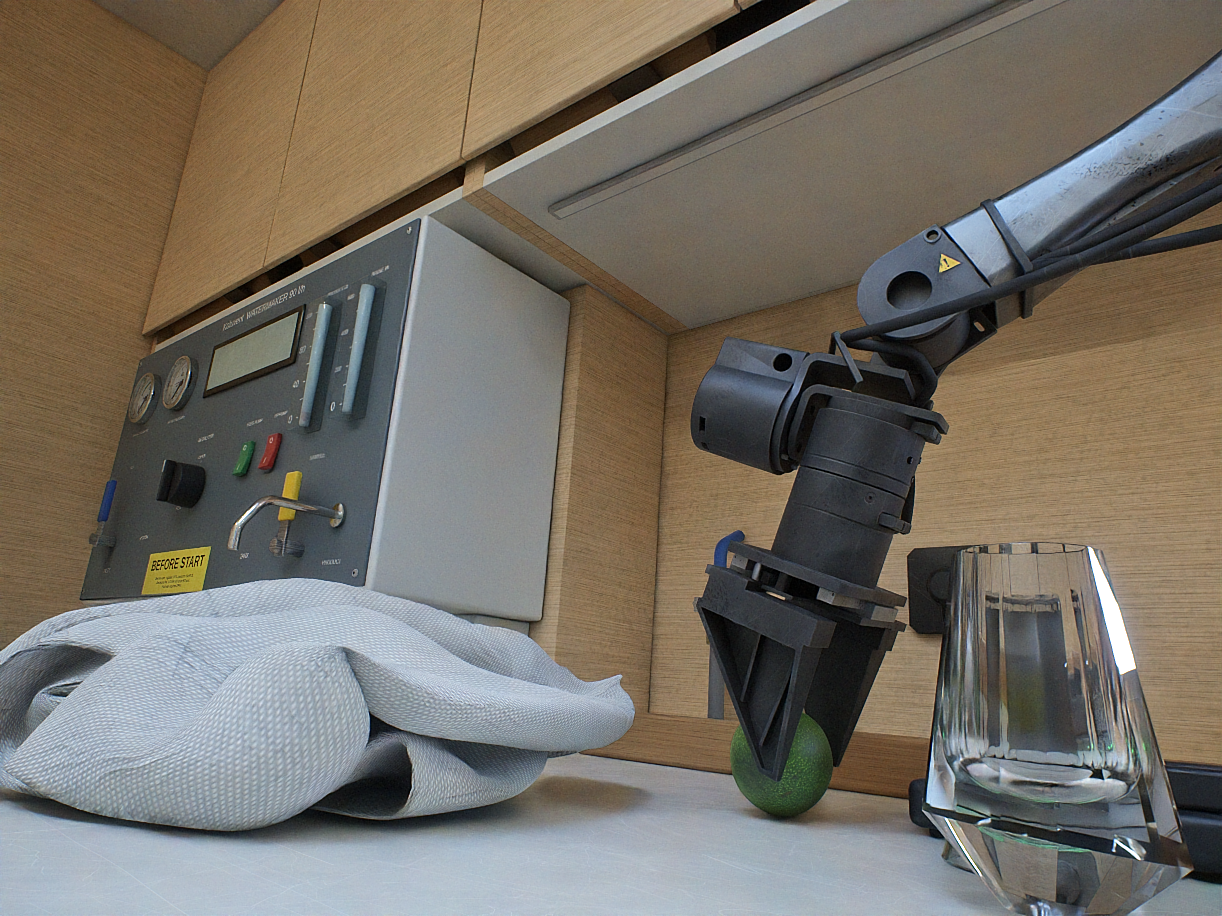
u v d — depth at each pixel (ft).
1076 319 2.527
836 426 1.458
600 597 3.018
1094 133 2.199
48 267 4.007
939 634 2.543
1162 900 0.979
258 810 0.931
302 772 0.934
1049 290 1.497
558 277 3.177
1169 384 2.318
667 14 2.153
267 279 3.652
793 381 1.546
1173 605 2.176
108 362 4.165
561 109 2.399
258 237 3.594
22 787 1.060
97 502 4.043
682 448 3.403
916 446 1.446
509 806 1.353
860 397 1.479
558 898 0.777
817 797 1.428
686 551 3.251
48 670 1.194
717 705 2.795
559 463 3.027
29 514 3.813
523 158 2.528
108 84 4.341
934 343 1.486
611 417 3.211
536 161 2.488
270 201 3.615
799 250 2.866
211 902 0.680
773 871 0.980
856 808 1.689
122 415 4.184
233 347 3.363
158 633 1.162
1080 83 2.033
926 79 2.056
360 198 3.043
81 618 1.313
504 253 3.030
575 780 1.826
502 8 2.729
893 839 1.303
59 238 4.062
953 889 0.953
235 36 4.508
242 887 0.734
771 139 2.315
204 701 1.102
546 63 2.467
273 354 3.095
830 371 1.569
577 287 3.227
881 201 2.558
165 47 4.609
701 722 2.352
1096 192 1.360
